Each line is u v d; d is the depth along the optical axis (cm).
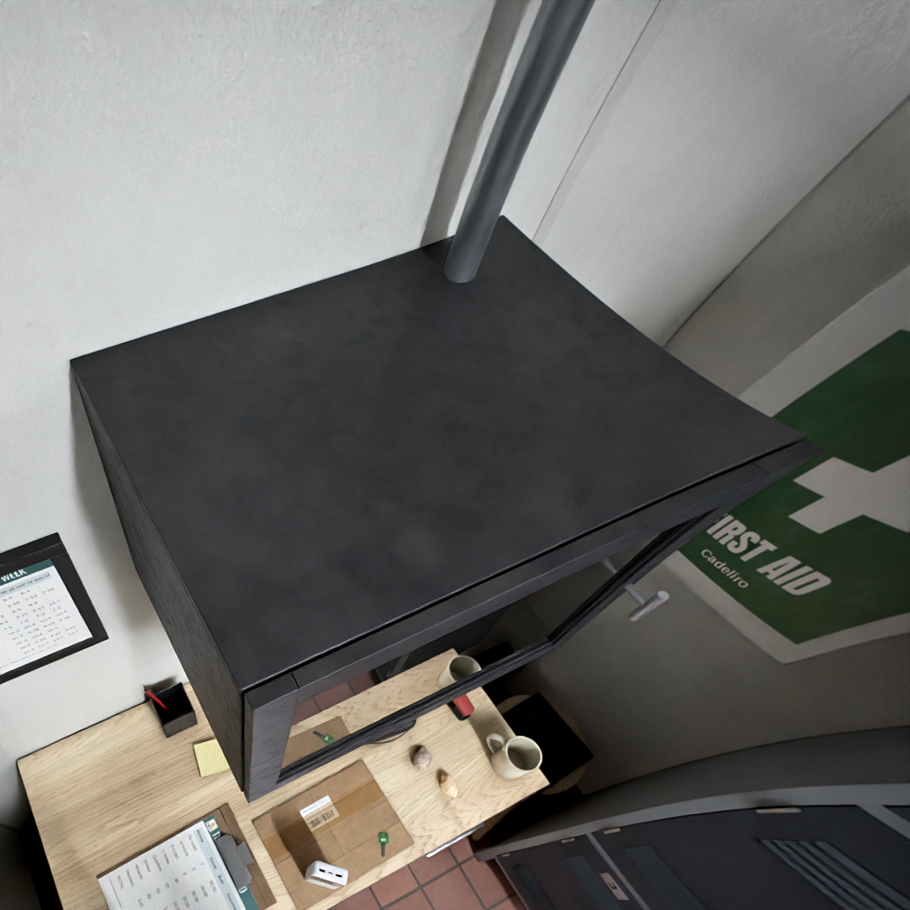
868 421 89.5
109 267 54.0
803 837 91.6
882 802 82.6
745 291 105.5
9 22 41.9
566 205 74.7
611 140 71.4
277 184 55.0
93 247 52.1
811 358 91.0
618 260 88.0
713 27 69.4
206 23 45.6
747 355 107.1
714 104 76.4
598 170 73.4
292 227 59.0
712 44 70.7
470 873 195.5
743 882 103.5
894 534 92.0
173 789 134.6
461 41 55.3
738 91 77.1
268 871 127.0
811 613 101.4
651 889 122.8
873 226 97.0
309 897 124.4
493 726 141.6
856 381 89.1
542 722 171.0
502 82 59.6
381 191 60.5
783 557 100.6
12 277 51.1
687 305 107.4
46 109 44.5
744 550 104.2
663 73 69.4
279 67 49.1
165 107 47.2
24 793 160.2
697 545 110.1
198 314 62.2
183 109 47.8
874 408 88.9
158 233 53.6
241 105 49.4
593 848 133.9
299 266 63.0
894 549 92.6
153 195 51.0
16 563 78.5
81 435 68.4
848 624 99.1
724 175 86.2
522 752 135.8
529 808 204.9
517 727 170.4
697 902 114.1
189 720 136.3
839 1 76.6
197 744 138.2
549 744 168.2
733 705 132.6
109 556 89.8
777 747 123.3
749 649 124.5
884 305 86.6
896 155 95.6
